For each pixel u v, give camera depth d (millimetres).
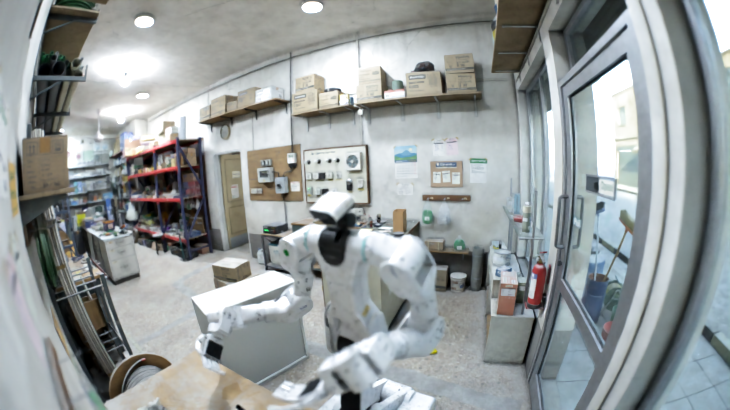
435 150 3273
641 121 502
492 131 2958
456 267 3388
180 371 880
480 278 3133
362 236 807
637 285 506
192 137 5190
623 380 438
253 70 4212
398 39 3198
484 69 2855
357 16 2918
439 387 1674
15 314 140
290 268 997
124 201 6233
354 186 3726
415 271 738
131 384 965
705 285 270
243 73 4330
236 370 1587
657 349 366
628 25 422
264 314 1002
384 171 3582
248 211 4718
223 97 4161
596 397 555
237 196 5546
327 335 984
